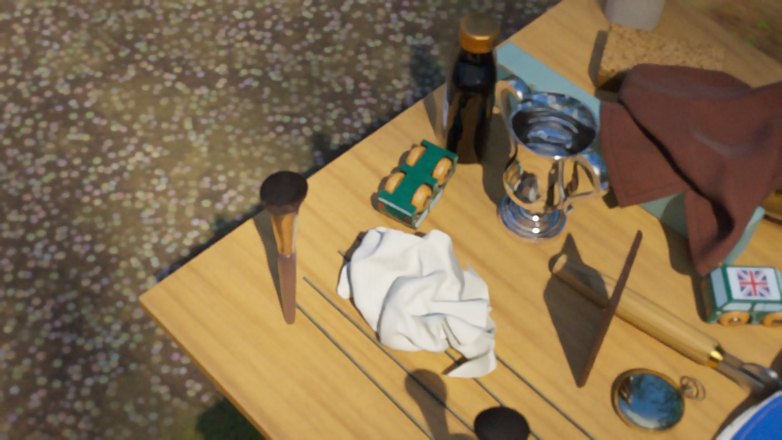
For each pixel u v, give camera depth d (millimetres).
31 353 1657
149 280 1737
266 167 1874
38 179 1845
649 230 978
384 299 900
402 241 892
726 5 2135
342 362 894
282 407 869
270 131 1920
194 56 2017
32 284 1727
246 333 906
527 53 1022
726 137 957
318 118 1940
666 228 980
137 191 1837
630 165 954
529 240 960
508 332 914
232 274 939
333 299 928
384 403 874
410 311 882
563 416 872
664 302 935
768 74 1092
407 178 960
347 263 929
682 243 971
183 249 1773
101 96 1955
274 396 874
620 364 900
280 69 2004
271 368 889
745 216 896
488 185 1002
